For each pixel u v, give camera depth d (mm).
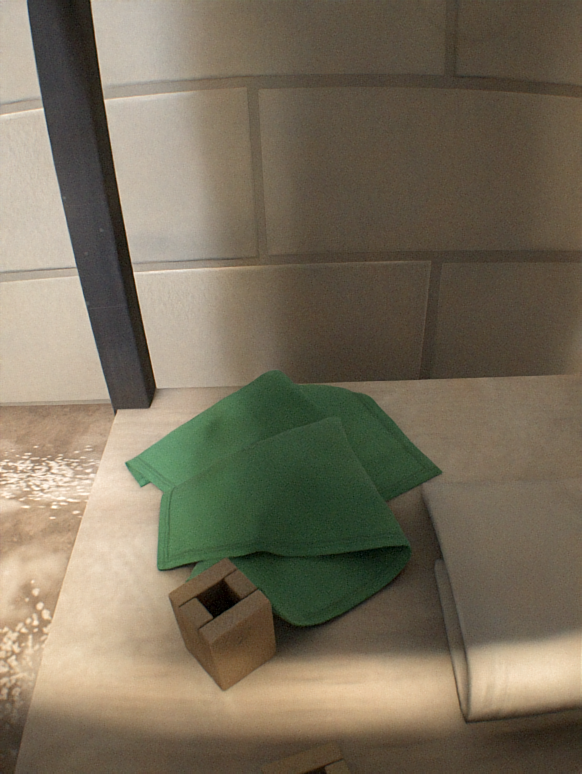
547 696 239
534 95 570
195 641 265
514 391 455
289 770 220
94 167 343
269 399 427
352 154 614
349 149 611
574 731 243
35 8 284
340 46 547
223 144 606
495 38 535
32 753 244
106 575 333
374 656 288
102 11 519
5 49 533
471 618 262
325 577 327
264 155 615
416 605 311
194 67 557
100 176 347
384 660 286
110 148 361
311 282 705
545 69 551
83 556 344
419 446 411
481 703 240
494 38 535
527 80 561
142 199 640
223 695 273
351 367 778
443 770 237
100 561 341
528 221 657
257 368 777
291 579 327
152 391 464
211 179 628
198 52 548
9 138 591
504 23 525
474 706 240
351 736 254
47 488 685
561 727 246
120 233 386
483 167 620
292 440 374
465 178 628
